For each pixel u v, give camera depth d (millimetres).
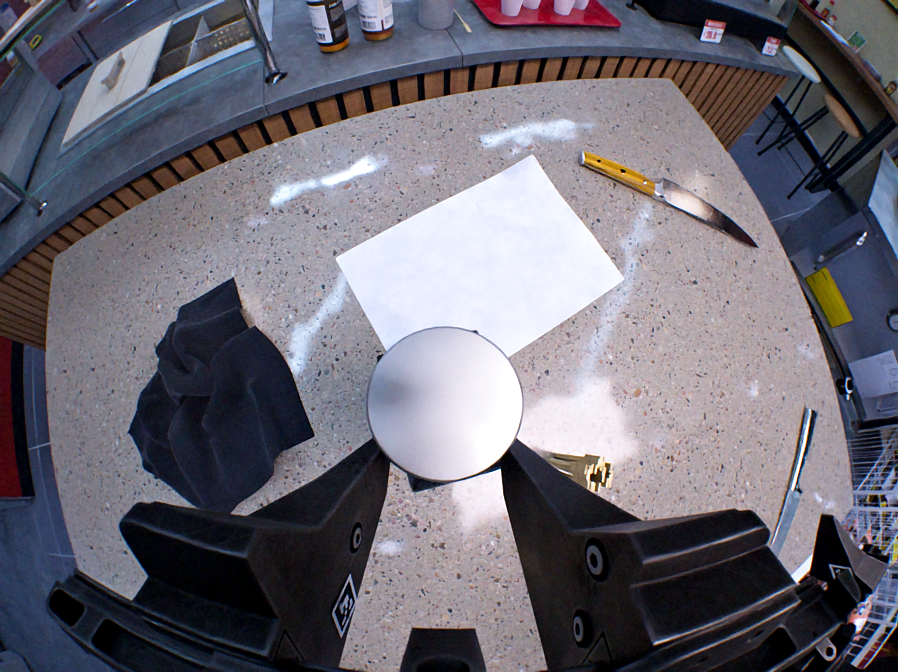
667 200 475
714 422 395
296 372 405
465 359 95
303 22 593
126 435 370
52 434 356
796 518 349
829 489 358
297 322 422
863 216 691
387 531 359
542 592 74
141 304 423
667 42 615
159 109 526
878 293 727
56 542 970
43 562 905
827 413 395
